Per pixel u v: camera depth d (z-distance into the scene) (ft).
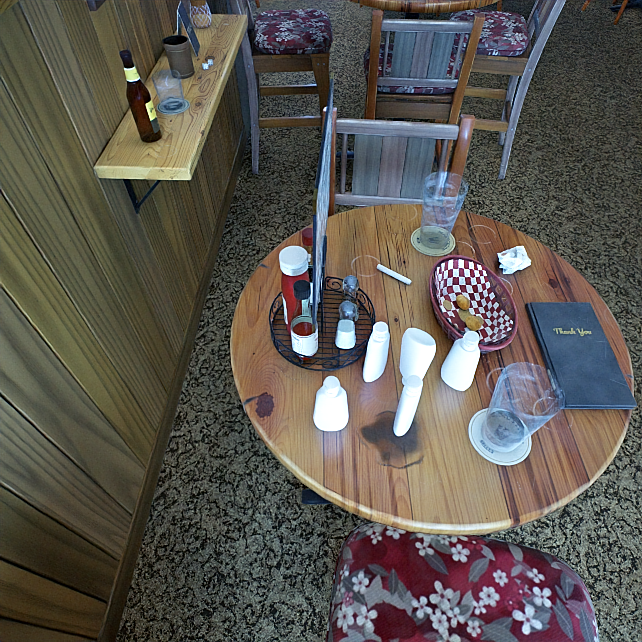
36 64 3.327
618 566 5.212
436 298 3.115
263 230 8.764
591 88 12.201
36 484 3.476
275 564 5.238
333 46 13.904
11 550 3.225
